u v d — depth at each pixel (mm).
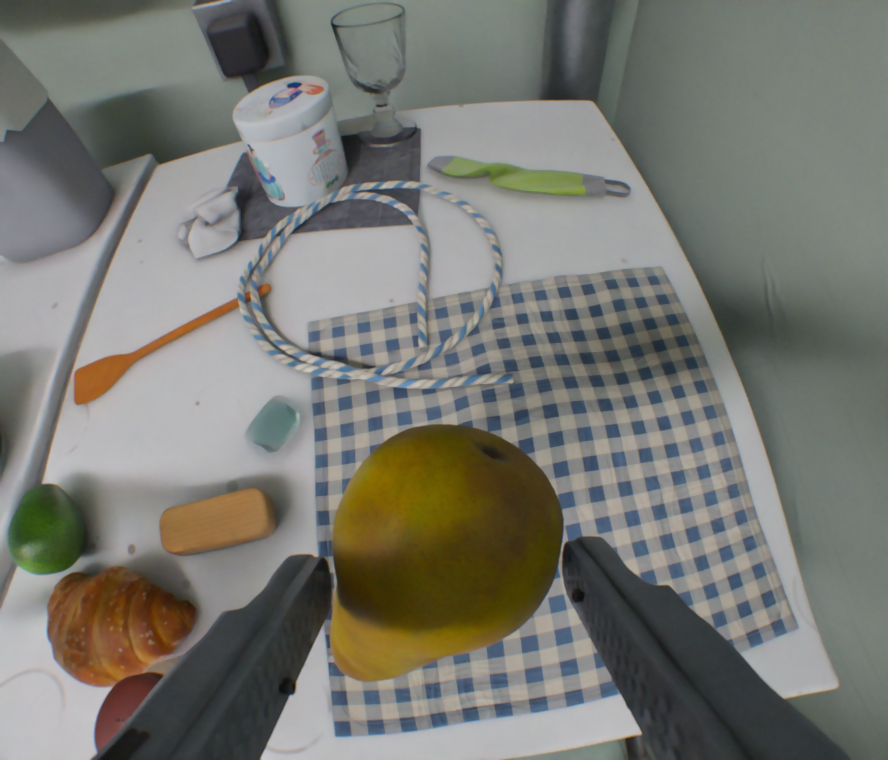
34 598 286
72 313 430
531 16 581
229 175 528
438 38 610
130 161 580
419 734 243
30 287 461
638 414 342
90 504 325
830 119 306
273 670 68
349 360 378
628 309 387
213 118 672
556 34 539
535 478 105
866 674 322
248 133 384
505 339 379
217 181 524
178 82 595
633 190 468
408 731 242
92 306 460
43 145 398
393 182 472
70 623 232
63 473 340
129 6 490
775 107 361
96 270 468
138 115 627
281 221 454
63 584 267
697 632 61
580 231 438
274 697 67
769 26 346
